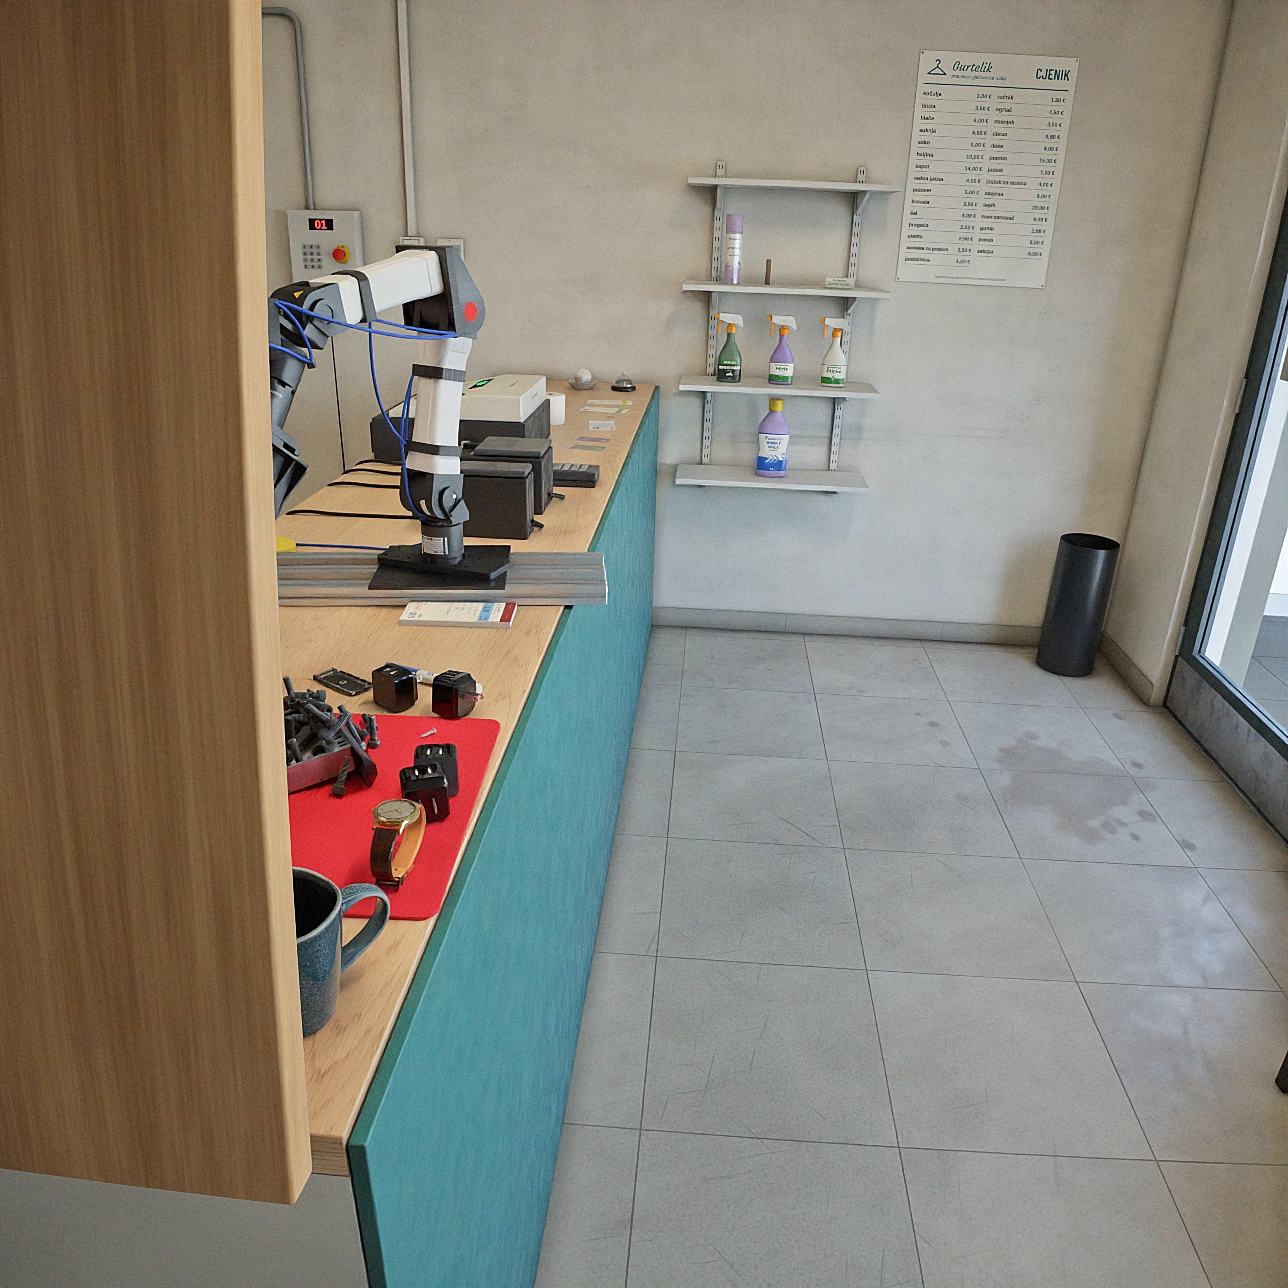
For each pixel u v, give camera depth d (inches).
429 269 51.15
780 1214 61.15
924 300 130.31
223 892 20.10
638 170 126.42
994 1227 60.47
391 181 128.89
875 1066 72.57
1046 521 140.96
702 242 129.40
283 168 129.05
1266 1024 76.88
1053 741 120.34
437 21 120.95
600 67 121.90
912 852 98.06
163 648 18.94
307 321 45.20
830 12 117.71
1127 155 121.50
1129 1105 69.42
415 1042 28.18
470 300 53.48
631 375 136.94
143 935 20.47
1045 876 94.83
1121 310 128.92
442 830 36.05
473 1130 36.96
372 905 31.98
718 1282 56.90
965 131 121.75
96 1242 26.53
